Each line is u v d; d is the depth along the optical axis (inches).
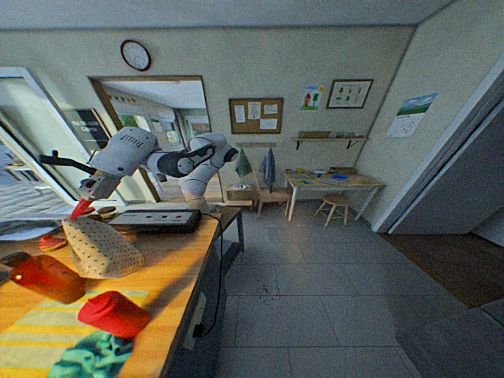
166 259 19.67
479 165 46.56
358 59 56.49
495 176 49.03
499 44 34.24
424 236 66.73
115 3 41.74
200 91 130.59
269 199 73.91
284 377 28.63
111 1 41.10
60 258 19.96
